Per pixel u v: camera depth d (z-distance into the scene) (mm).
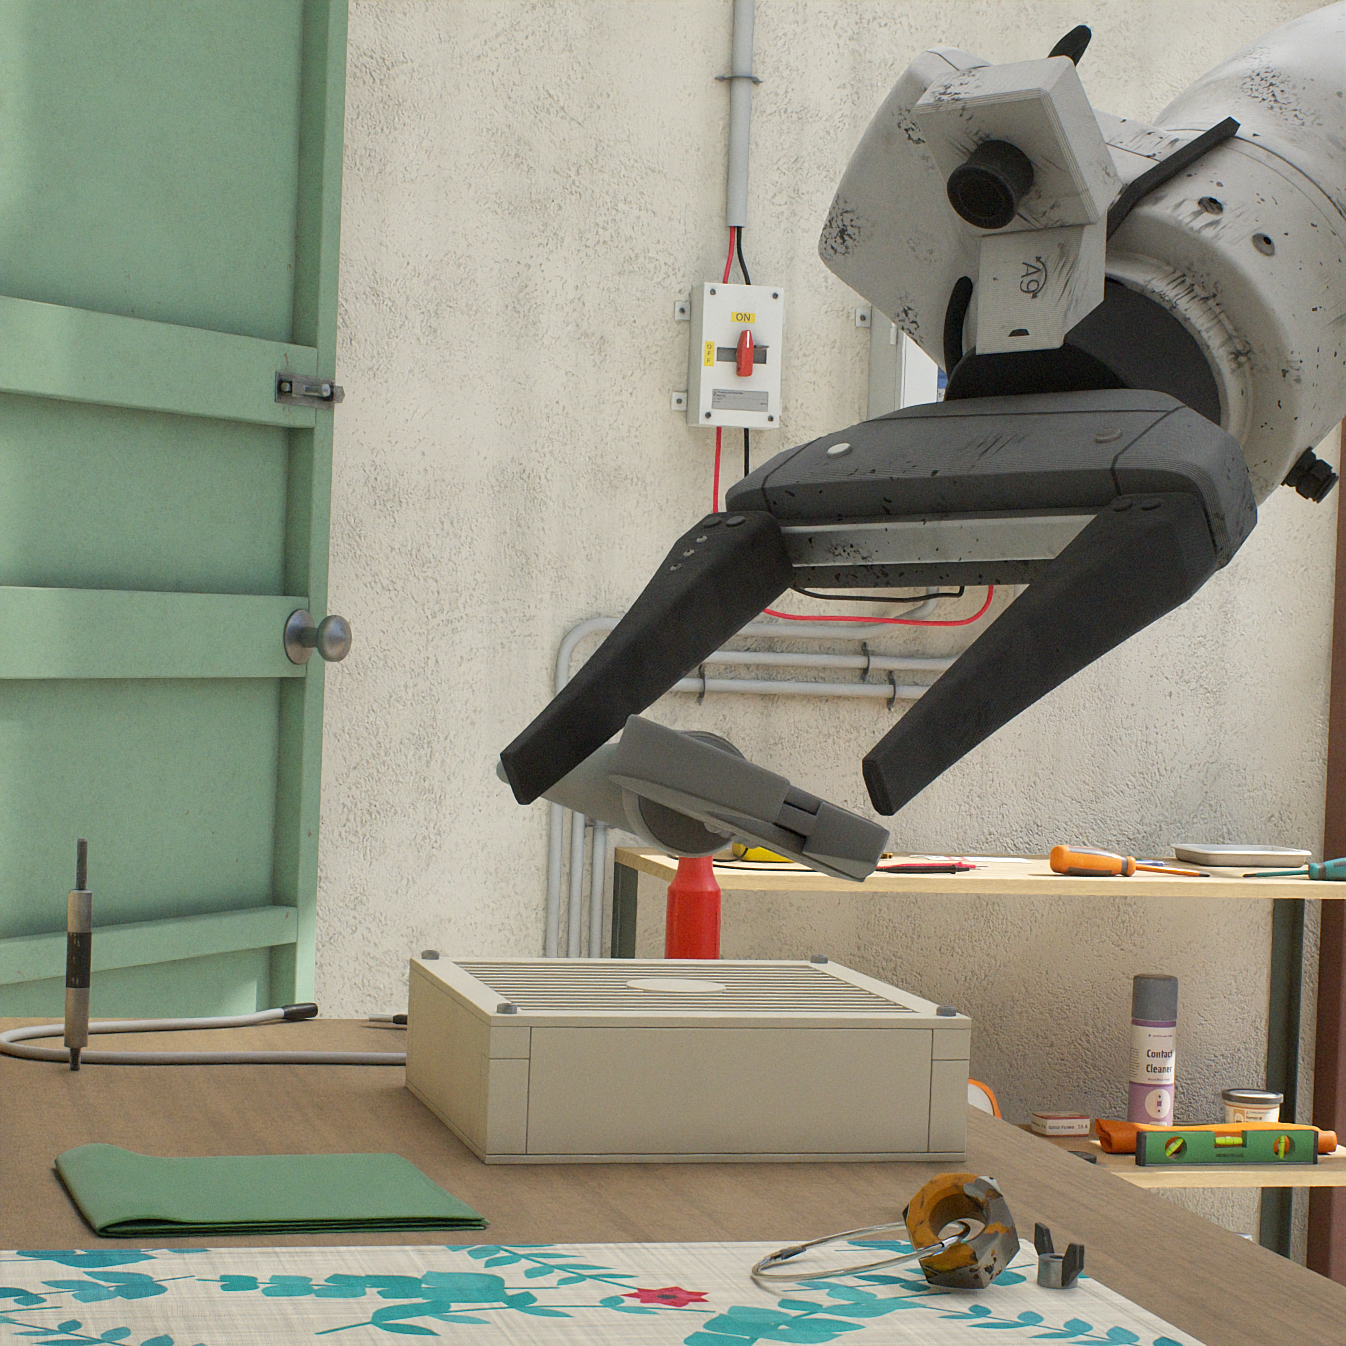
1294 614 4079
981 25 3956
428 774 3817
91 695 3277
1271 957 4080
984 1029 3995
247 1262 1151
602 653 677
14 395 3143
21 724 3175
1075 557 640
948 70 753
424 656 3812
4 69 3107
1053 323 712
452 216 3804
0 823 3152
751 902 3918
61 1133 1416
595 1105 1389
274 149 3537
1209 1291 1172
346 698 3791
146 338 3277
